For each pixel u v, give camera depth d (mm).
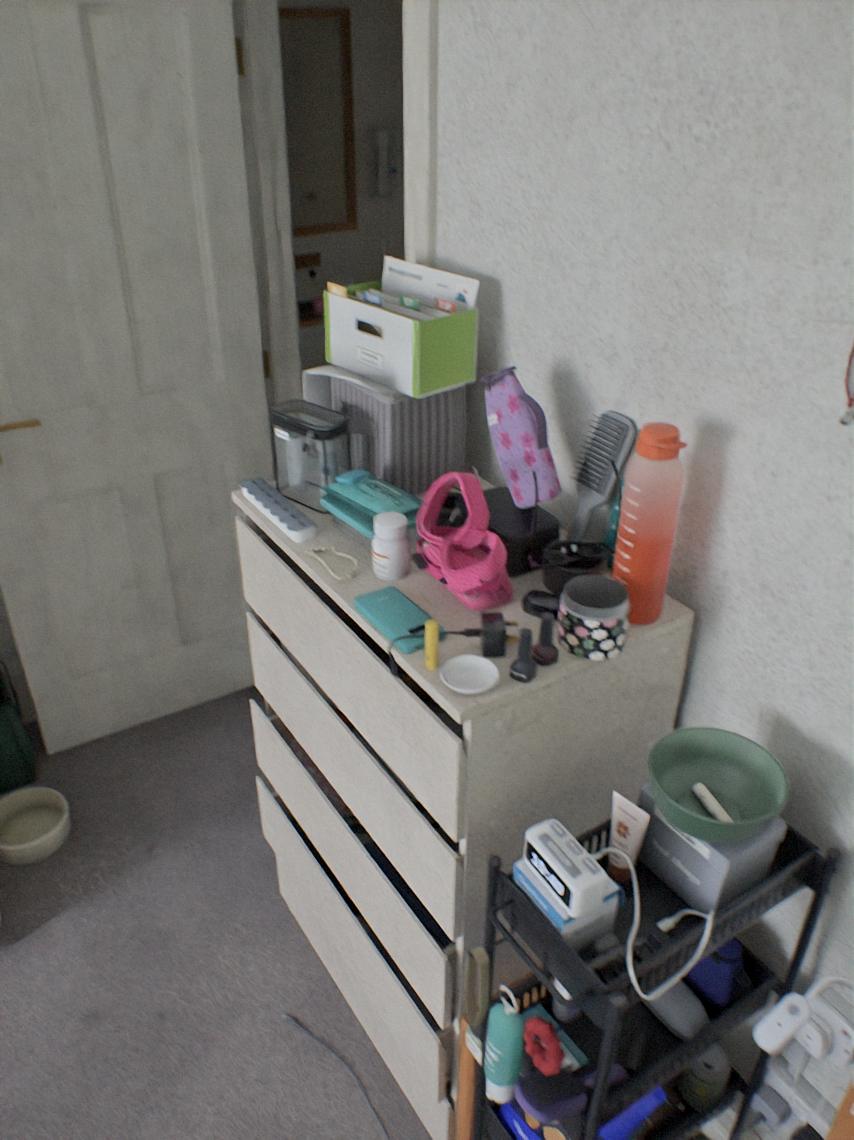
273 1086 1814
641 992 1055
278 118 2206
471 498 1239
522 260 1415
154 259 2170
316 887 1769
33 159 1947
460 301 1476
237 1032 1912
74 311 2130
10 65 1849
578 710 1223
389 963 1669
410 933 1411
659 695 1319
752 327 1089
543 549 1350
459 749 1121
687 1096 1455
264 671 1733
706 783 1175
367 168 2976
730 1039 1518
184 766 2596
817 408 1045
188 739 2693
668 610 1276
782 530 1136
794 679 1186
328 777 1583
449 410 1527
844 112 920
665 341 1213
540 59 1260
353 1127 1746
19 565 2323
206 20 1984
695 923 1153
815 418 1051
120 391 2257
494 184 1420
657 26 1081
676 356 1204
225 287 2275
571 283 1336
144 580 2528
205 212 2170
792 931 1320
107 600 2511
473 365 1500
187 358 2321
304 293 3050
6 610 2587
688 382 1199
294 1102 1787
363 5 2738
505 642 1166
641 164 1162
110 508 2396
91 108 1948
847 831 1181
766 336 1076
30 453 2212
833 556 1083
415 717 1201
